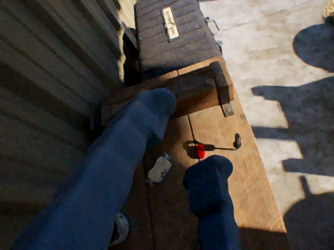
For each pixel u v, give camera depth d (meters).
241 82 1.545
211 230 0.106
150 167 0.579
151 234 0.500
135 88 0.728
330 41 1.422
